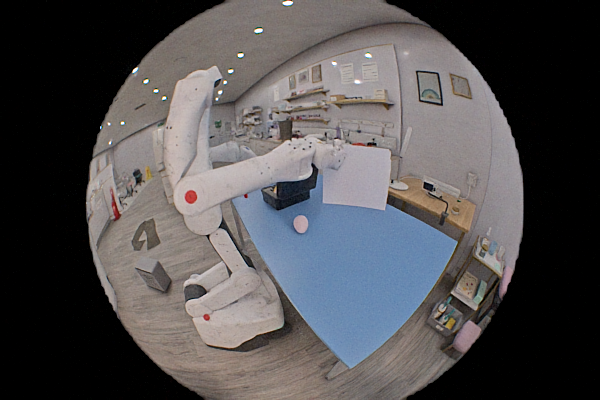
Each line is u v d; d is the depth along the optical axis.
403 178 1.342
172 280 1.263
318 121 2.337
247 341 0.741
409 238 0.649
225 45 1.314
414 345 0.693
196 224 0.566
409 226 0.724
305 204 0.962
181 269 1.422
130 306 0.716
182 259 1.557
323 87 1.913
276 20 0.943
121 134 2.916
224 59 1.809
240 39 1.265
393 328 0.325
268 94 3.453
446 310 0.819
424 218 1.406
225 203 2.776
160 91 1.928
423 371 0.424
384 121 1.468
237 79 3.248
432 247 0.575
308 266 0.568
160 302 0.978
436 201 0.957
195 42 0.887
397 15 0.462
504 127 0.329
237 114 6.574
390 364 0.619
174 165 0.290
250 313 0.751
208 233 0.605
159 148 6.181
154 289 1.087
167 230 2.047
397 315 0.358
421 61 0.811
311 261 0.588
